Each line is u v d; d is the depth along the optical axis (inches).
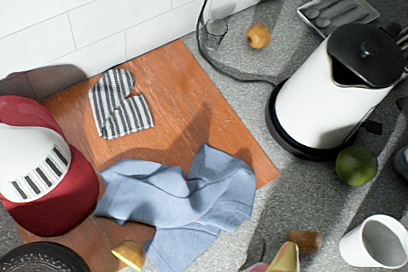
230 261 24.59
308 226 25.70
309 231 23.40
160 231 25.12
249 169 27.11
